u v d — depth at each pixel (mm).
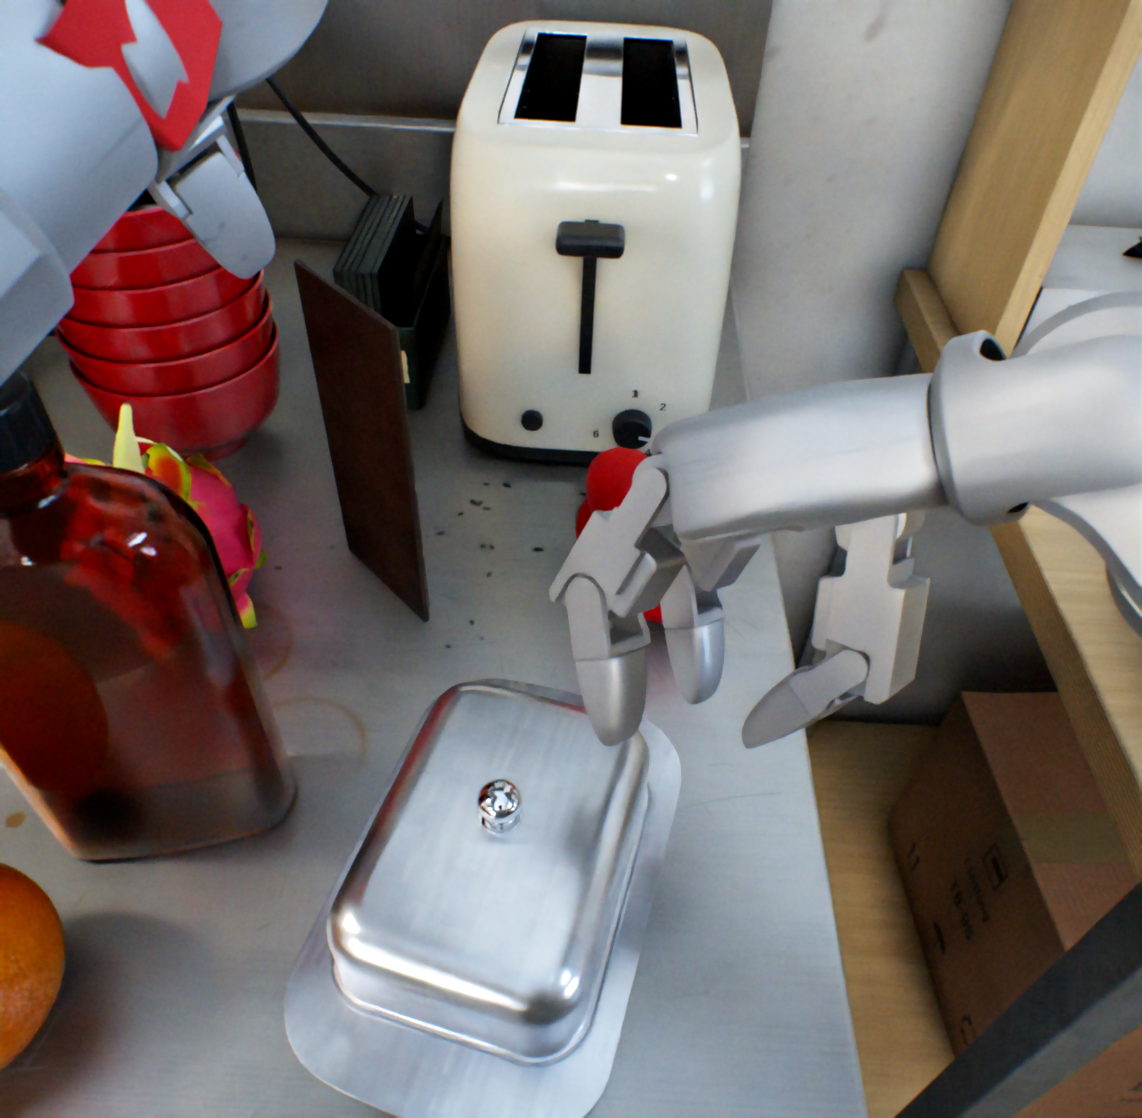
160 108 152
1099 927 472
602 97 493
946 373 232
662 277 472
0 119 131
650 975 343
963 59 672
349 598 476
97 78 140
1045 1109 831
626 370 509
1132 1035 696
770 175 737
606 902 323
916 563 1040
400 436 383
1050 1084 562
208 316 466
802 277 799
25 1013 287
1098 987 470
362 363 377
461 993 298
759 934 356
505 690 383
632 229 455
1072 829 814
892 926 1029
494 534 516
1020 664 1159
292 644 452
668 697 438
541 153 440
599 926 317
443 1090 309
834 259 786
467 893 316
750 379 875
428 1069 314
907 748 1206
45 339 645
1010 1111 605
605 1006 331
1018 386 219
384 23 665
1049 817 822
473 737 363
